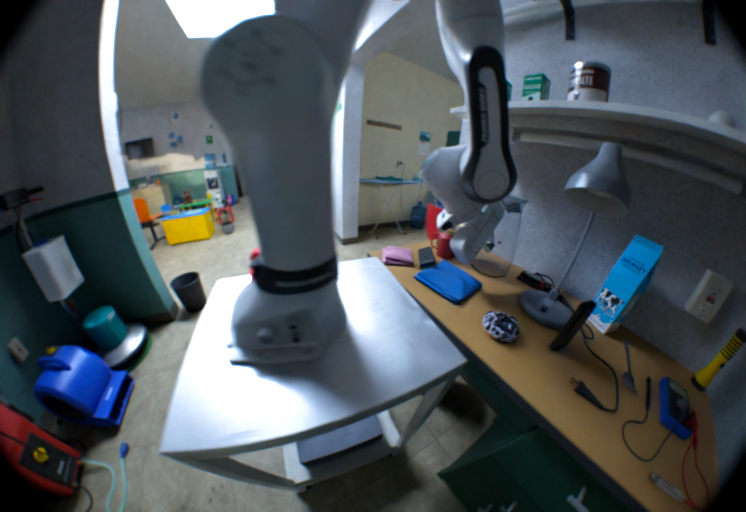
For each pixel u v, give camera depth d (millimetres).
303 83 99
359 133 2020
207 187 3761
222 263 1927
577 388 218
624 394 187
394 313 363
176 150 3239
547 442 204
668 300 234
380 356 276
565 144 356
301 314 246
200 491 364
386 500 478
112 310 681
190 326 1112
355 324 332
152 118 2631
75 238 550
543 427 199
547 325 366
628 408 162
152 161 3010
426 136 2920
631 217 314
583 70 247
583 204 293
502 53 190
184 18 900
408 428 446
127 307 878
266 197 174
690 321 175
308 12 121
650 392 160
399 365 263
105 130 503
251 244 2417
